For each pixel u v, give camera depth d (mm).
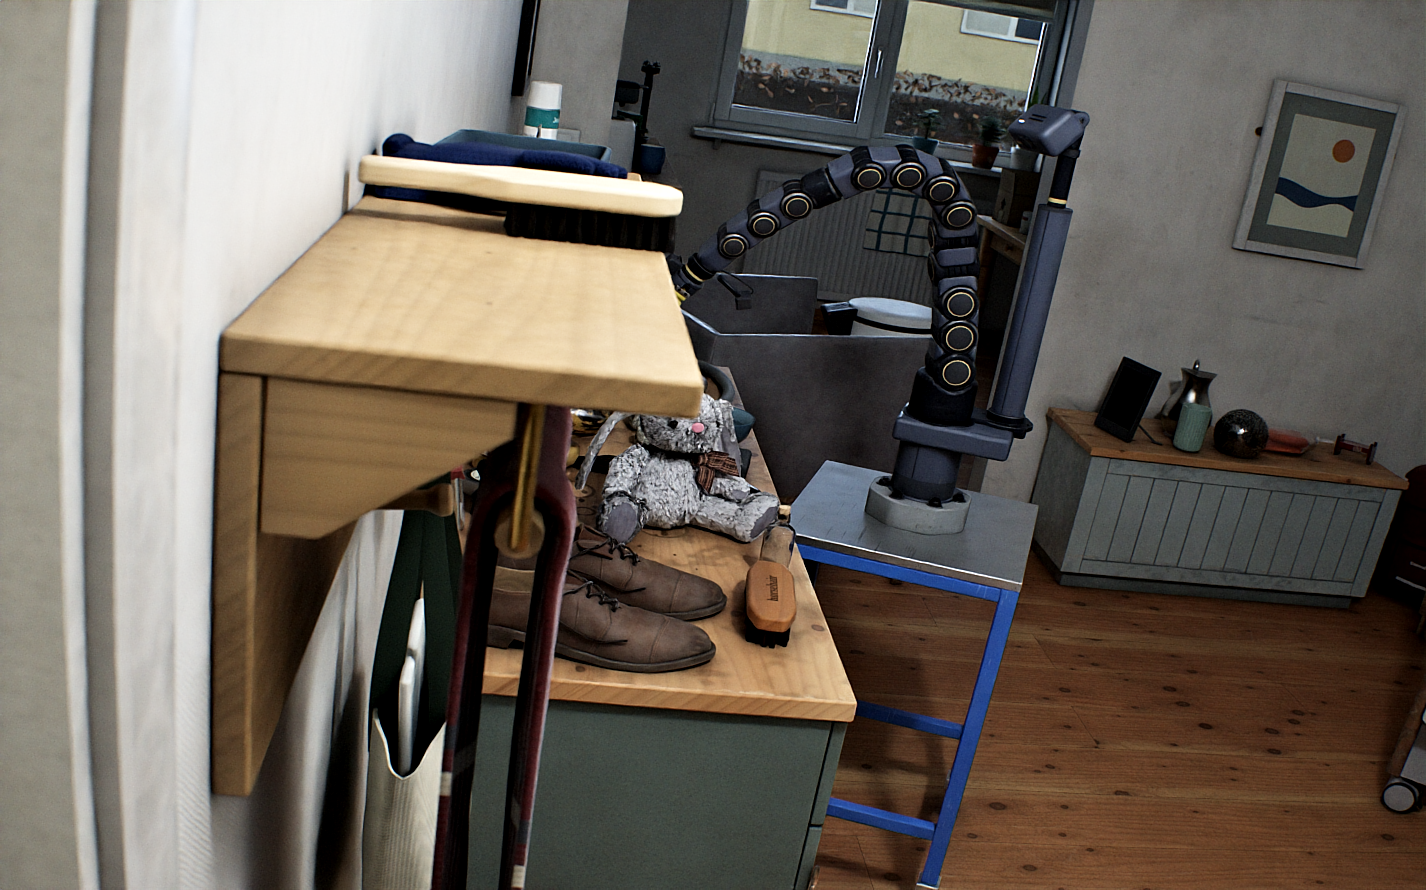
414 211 854
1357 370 4084
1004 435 2139
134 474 394
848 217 6494
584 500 1960
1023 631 3498
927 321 4245
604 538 1633
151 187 370
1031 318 2121
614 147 4309
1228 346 4013
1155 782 2832
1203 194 3833
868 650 3267
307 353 541
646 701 1465
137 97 350
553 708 1469
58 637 382
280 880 859
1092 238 3852
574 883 1558
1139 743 2993
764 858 1570
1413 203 3901
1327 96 3732
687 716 1489
